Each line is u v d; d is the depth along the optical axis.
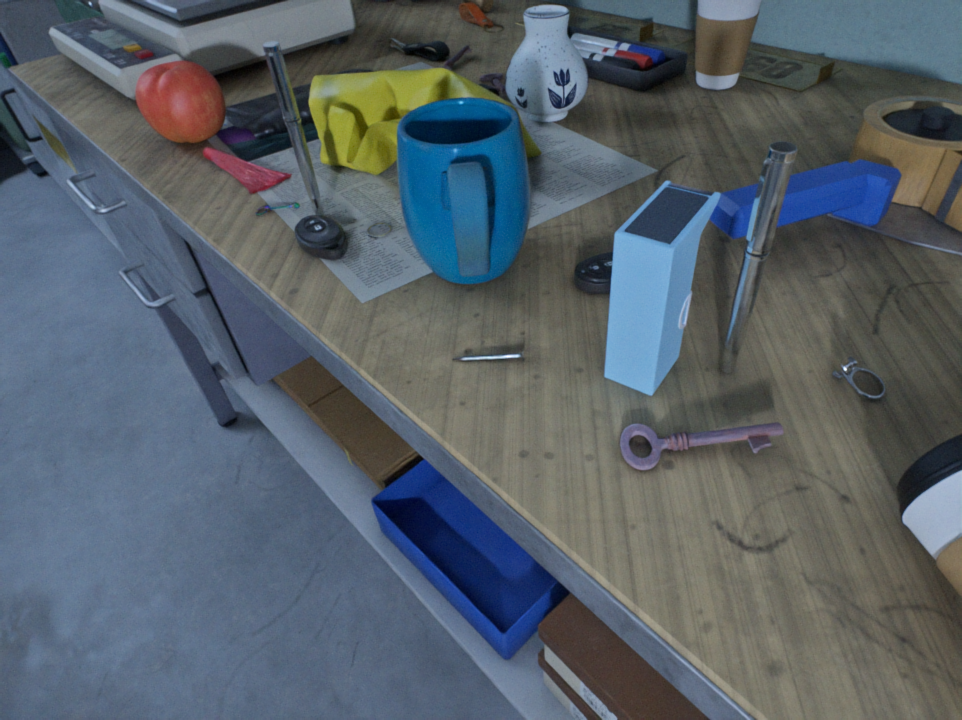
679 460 0.329
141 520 1.282
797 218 0.450
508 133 0.388
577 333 0.409
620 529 0.302
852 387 0.351
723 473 0.322
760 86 0.691
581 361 0.389
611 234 0.492
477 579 0.953
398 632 1.079
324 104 0.590
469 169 0.358
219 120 0.664
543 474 0.328
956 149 0.454
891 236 0.465
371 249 0.498
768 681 0.248
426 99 0.557
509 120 0.415
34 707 1.027
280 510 1.279
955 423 0.335
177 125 0.639
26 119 1.953
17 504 1.332
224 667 1.054
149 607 1.142
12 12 1.408
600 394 0.368
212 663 1.061
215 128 0.665
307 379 1.191
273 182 0.589
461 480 0.348
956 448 0.254
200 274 0.773
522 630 0.846
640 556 0.291
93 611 1.143
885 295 0.417
